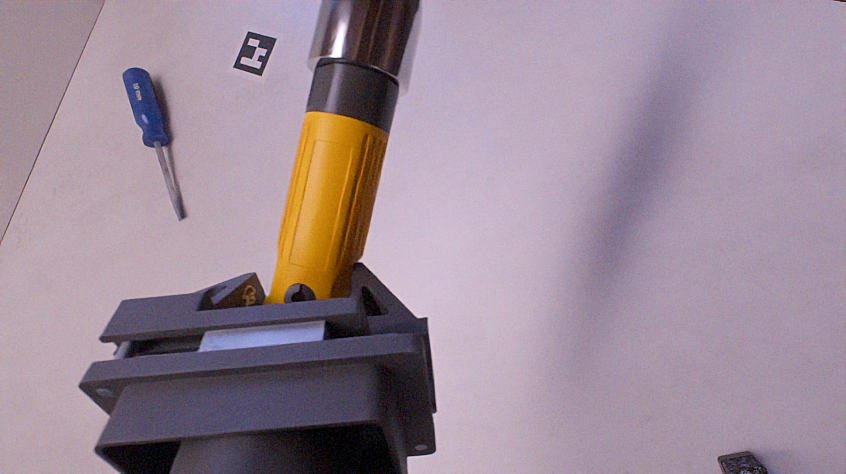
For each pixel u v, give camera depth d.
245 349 0.135
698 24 0.415
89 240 0.659
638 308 0.400
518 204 0.450
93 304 0.637
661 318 0.393
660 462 0.378
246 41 0.606
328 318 0.144
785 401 0.355
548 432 0.411
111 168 0.664
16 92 0.673
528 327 0.430
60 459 0.618
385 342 0.133
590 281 0.417
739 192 0.386
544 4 0.469
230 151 0.589
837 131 0.368
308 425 0.119
